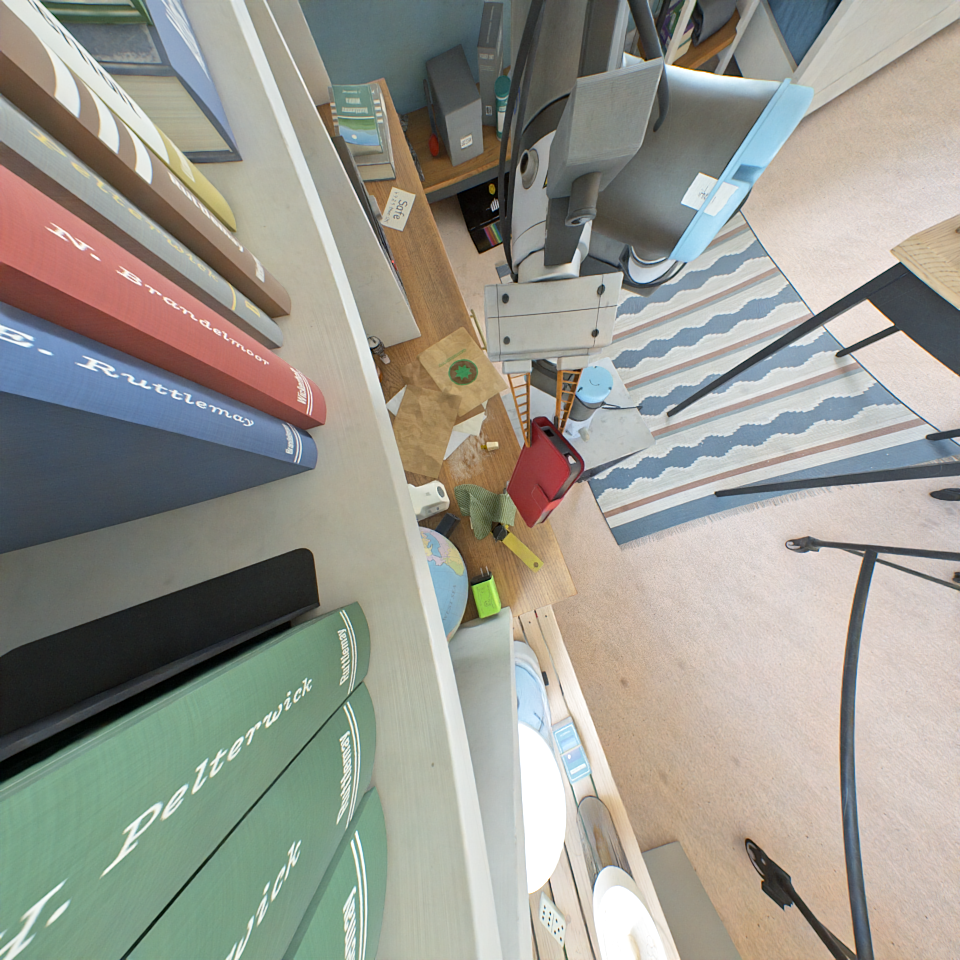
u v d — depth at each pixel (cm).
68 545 14.7
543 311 19.7
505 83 149.5
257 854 7.8
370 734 11.5
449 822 11.2
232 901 7.3
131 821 6.1
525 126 16.2
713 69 185.2
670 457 135.4
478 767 20.0
